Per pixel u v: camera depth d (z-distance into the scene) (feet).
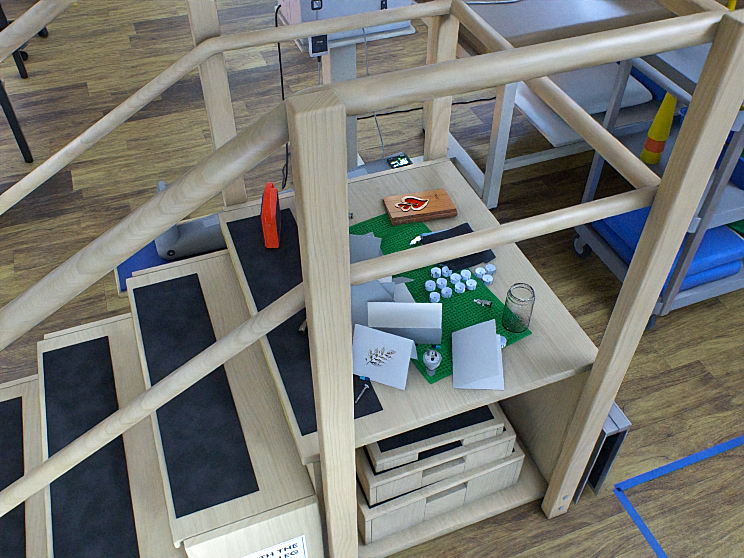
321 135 2.565
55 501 5.284
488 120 10.895
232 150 2.666
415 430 5.591
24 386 6.655
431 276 5.596
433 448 5.664
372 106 2.726
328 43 7.391
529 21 7.771
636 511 6.298
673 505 6.341
